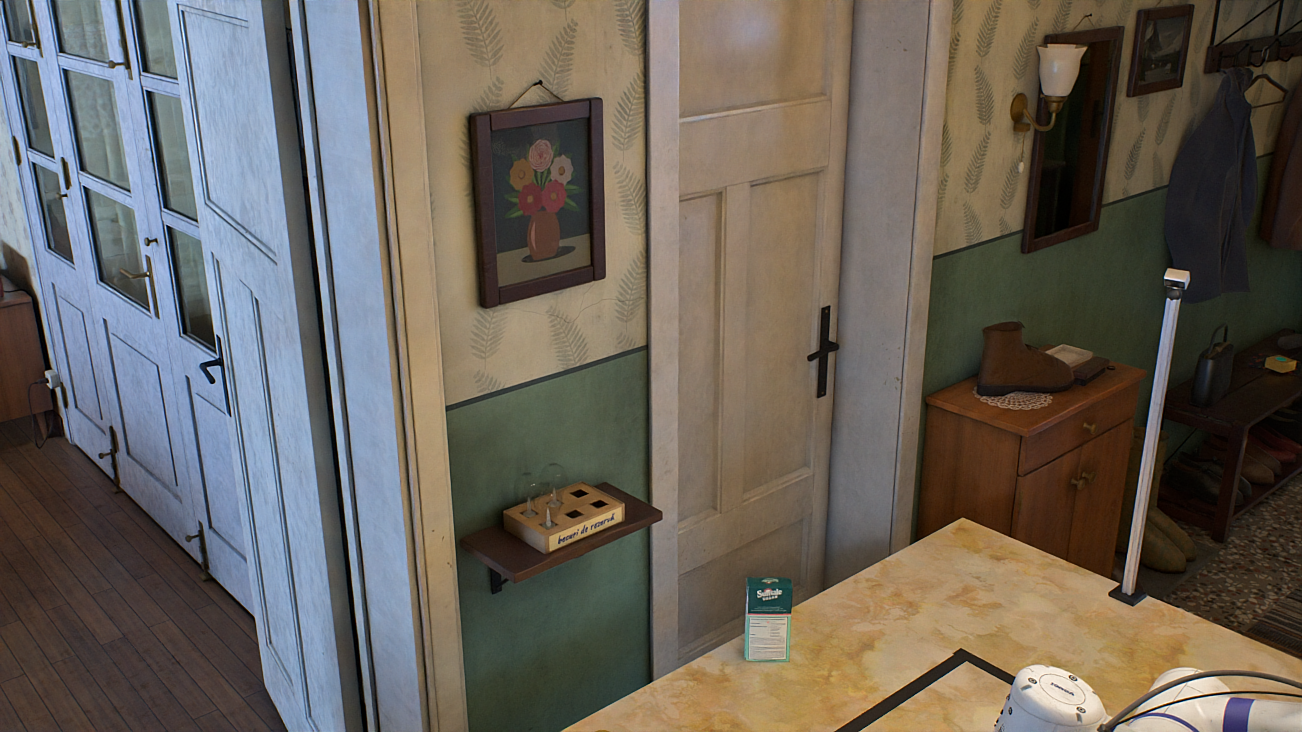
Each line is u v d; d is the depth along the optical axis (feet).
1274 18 13.871
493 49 6.881
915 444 10.950
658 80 7.715
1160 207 13.163
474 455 7.567
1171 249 13.438
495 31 6.858
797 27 9.668
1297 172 14.533
